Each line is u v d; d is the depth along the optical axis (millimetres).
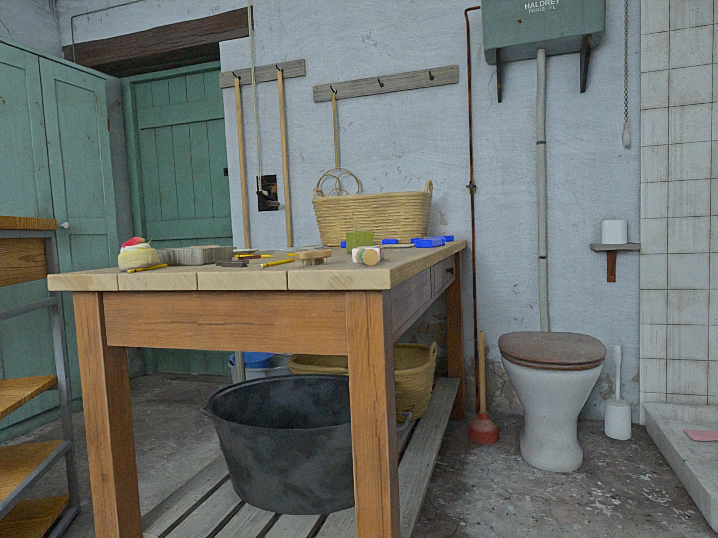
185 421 2294
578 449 1732
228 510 1195
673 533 1327
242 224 2546
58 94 2424
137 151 3012
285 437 1107
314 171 2389
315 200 1946
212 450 1973
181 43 2561
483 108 2117
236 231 2561
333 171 2358
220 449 1966
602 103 1973
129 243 980
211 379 2950
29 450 1469
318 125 2362
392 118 2245
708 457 1647
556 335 1868
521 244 2119
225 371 2984
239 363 1929
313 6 2314
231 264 963
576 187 2032
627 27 1853
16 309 1257
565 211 2051
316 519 1141
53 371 2369
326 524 1120
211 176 2885
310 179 2400
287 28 2365
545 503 1495
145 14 2610
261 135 2462
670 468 1669
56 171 2397
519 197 2103
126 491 1070
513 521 1412
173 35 2572
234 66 2473
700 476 1414
